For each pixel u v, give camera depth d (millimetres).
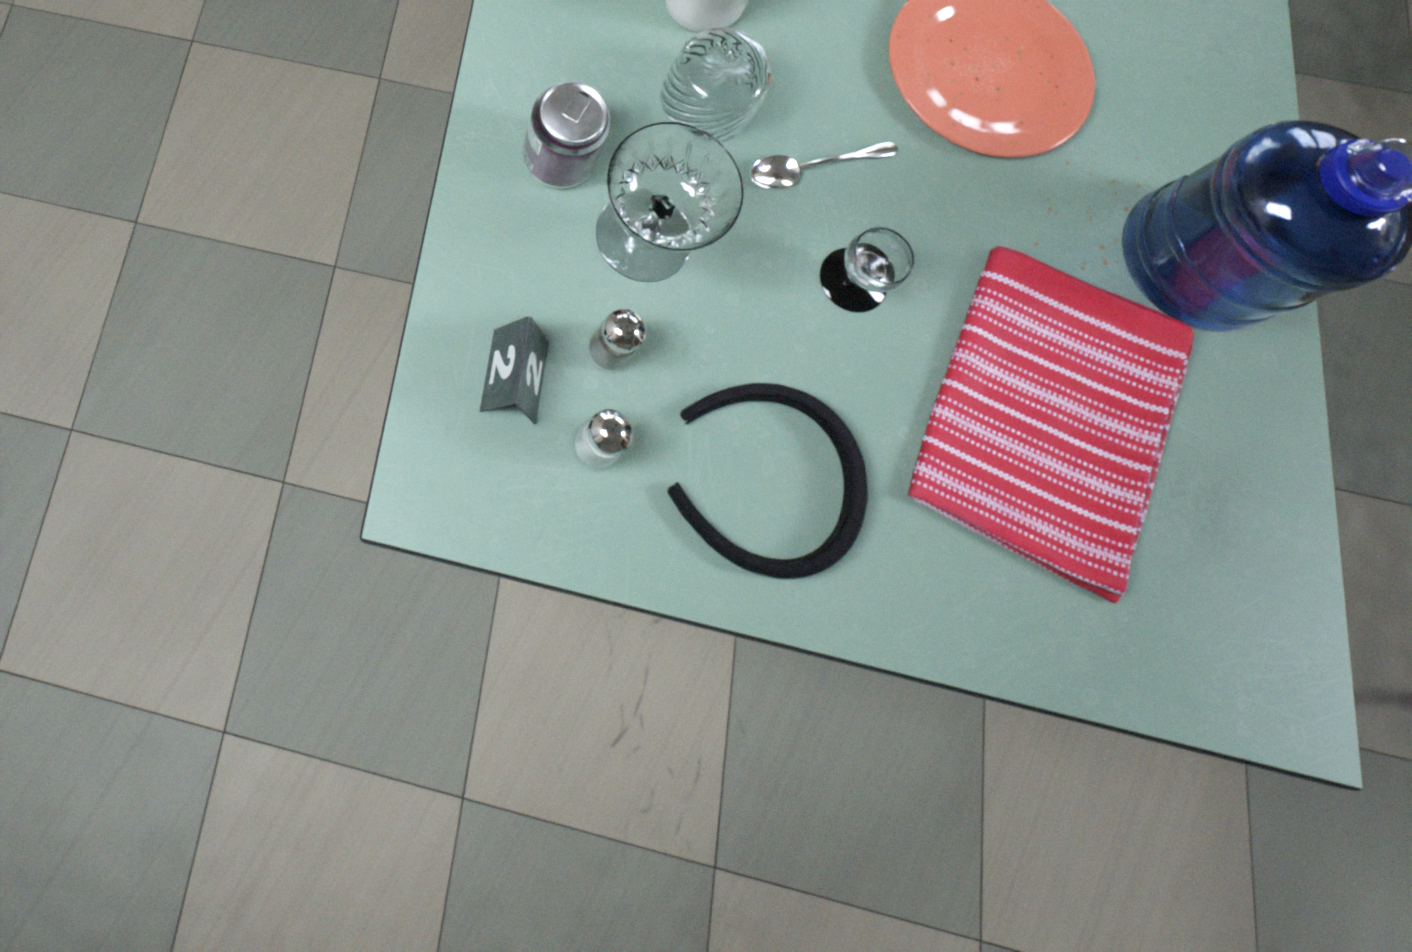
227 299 1886
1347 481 1715
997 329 1083
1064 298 1088
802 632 1002
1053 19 1205
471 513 1050
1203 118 1172
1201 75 1190
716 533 1017
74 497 1773
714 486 1051
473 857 1570
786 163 1166
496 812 1589
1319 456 1042
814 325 1105
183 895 1565
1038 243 1128
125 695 1663
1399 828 1543
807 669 1644
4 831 1602
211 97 2029
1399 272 1833
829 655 994
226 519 1752
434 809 1593
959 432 1050
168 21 2091
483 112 1204
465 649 1670
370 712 1643
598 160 1178
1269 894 1521
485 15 1248
